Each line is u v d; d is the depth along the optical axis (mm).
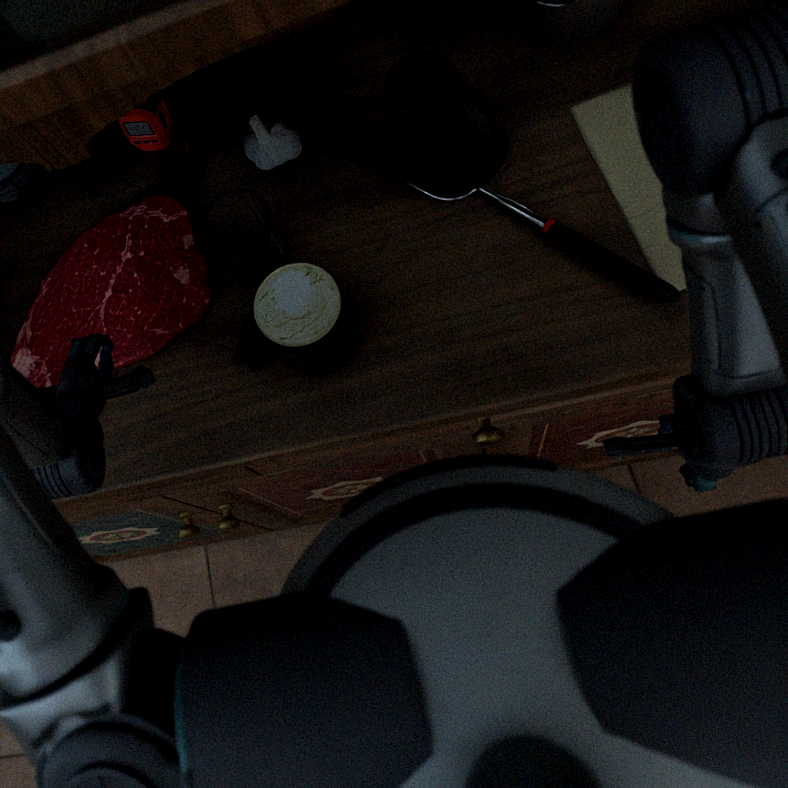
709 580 313
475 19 843
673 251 700
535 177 765
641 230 715
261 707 349
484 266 755
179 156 844
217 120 919
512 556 348
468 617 338
